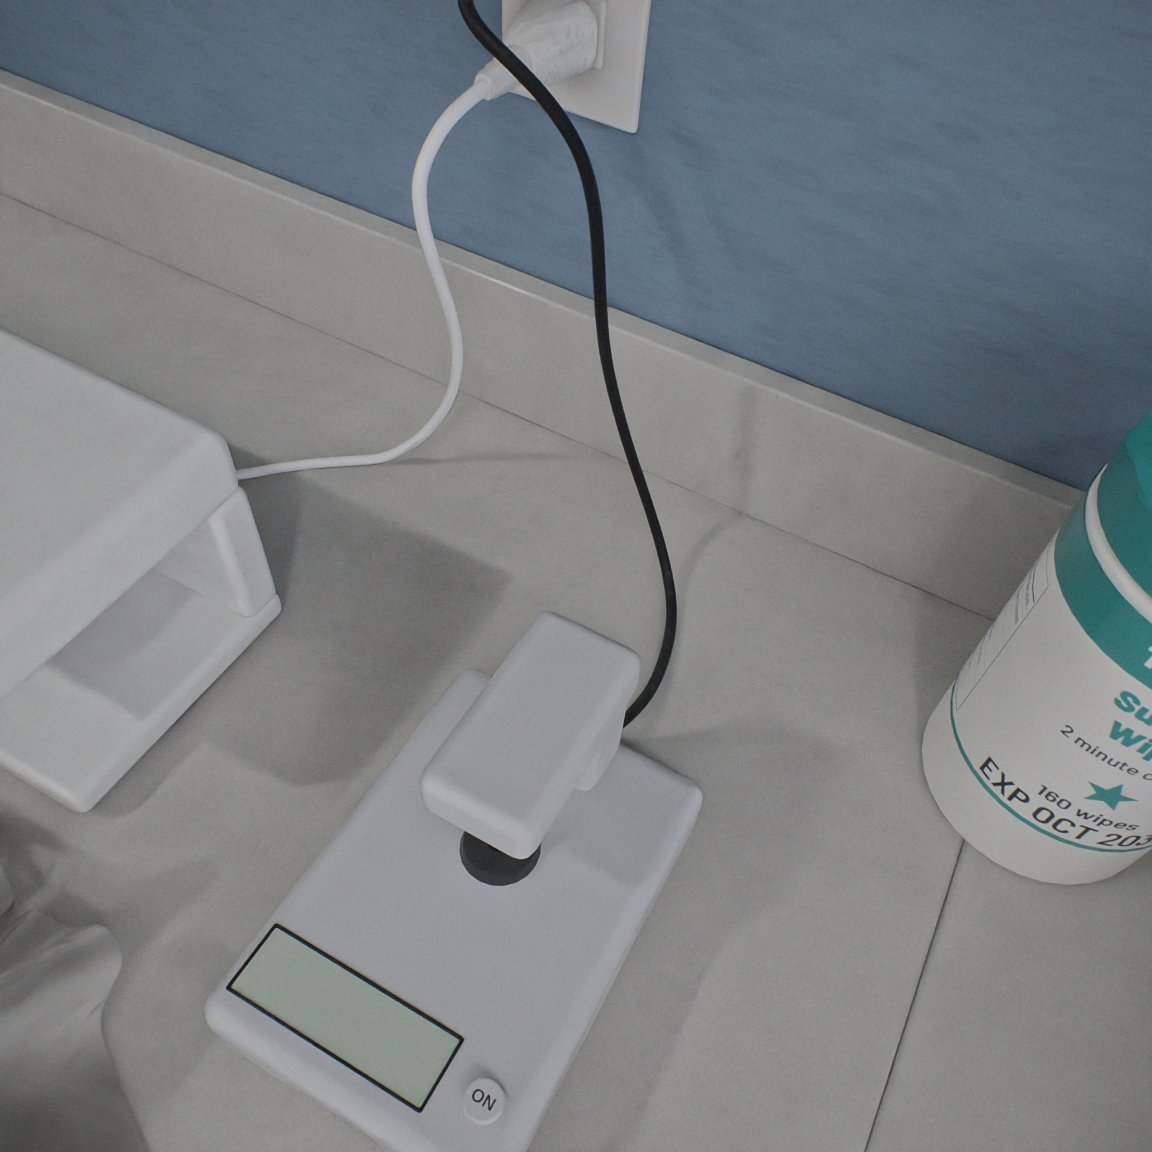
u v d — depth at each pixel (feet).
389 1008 1.081
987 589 1.634
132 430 1.224
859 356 1.506
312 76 1.638
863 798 1.454
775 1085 1.203
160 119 1.888
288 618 1.574
